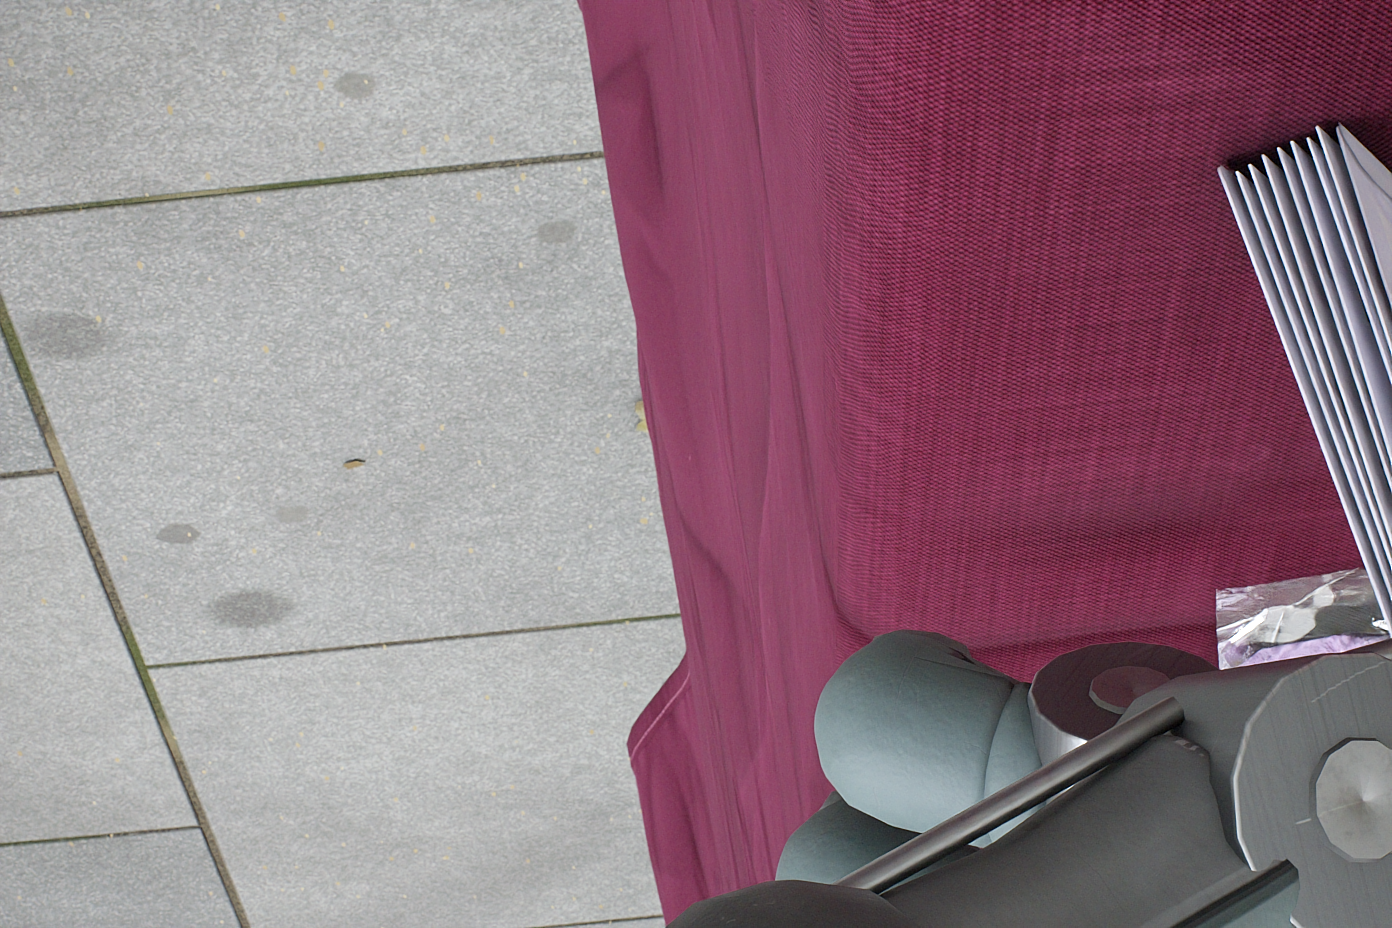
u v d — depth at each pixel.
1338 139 0.551
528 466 2.206
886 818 0.290
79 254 1.928
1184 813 0.225
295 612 2.359
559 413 2.148
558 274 2.001
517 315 2.038
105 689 2.439
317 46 1.775
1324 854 0.226
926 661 0.288
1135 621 0.707
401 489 2.216
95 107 1.802
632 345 2.083
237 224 1.918
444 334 2.048
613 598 2.390
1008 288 0.582
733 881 1.394
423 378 2.092
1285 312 0.540
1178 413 0.629
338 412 2.119
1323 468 0.655
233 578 2.304
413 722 2.543
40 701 2.447
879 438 0.636
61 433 2.106
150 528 2.228
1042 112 0.535
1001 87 0.528
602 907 2.922
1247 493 0.661
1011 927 0.219
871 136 0.551
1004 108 0.533
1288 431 0.639
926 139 0.542
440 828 2.730
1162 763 0.229
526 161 1.895
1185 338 0.604
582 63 1.814
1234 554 0.684
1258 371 0.617
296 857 2.755
